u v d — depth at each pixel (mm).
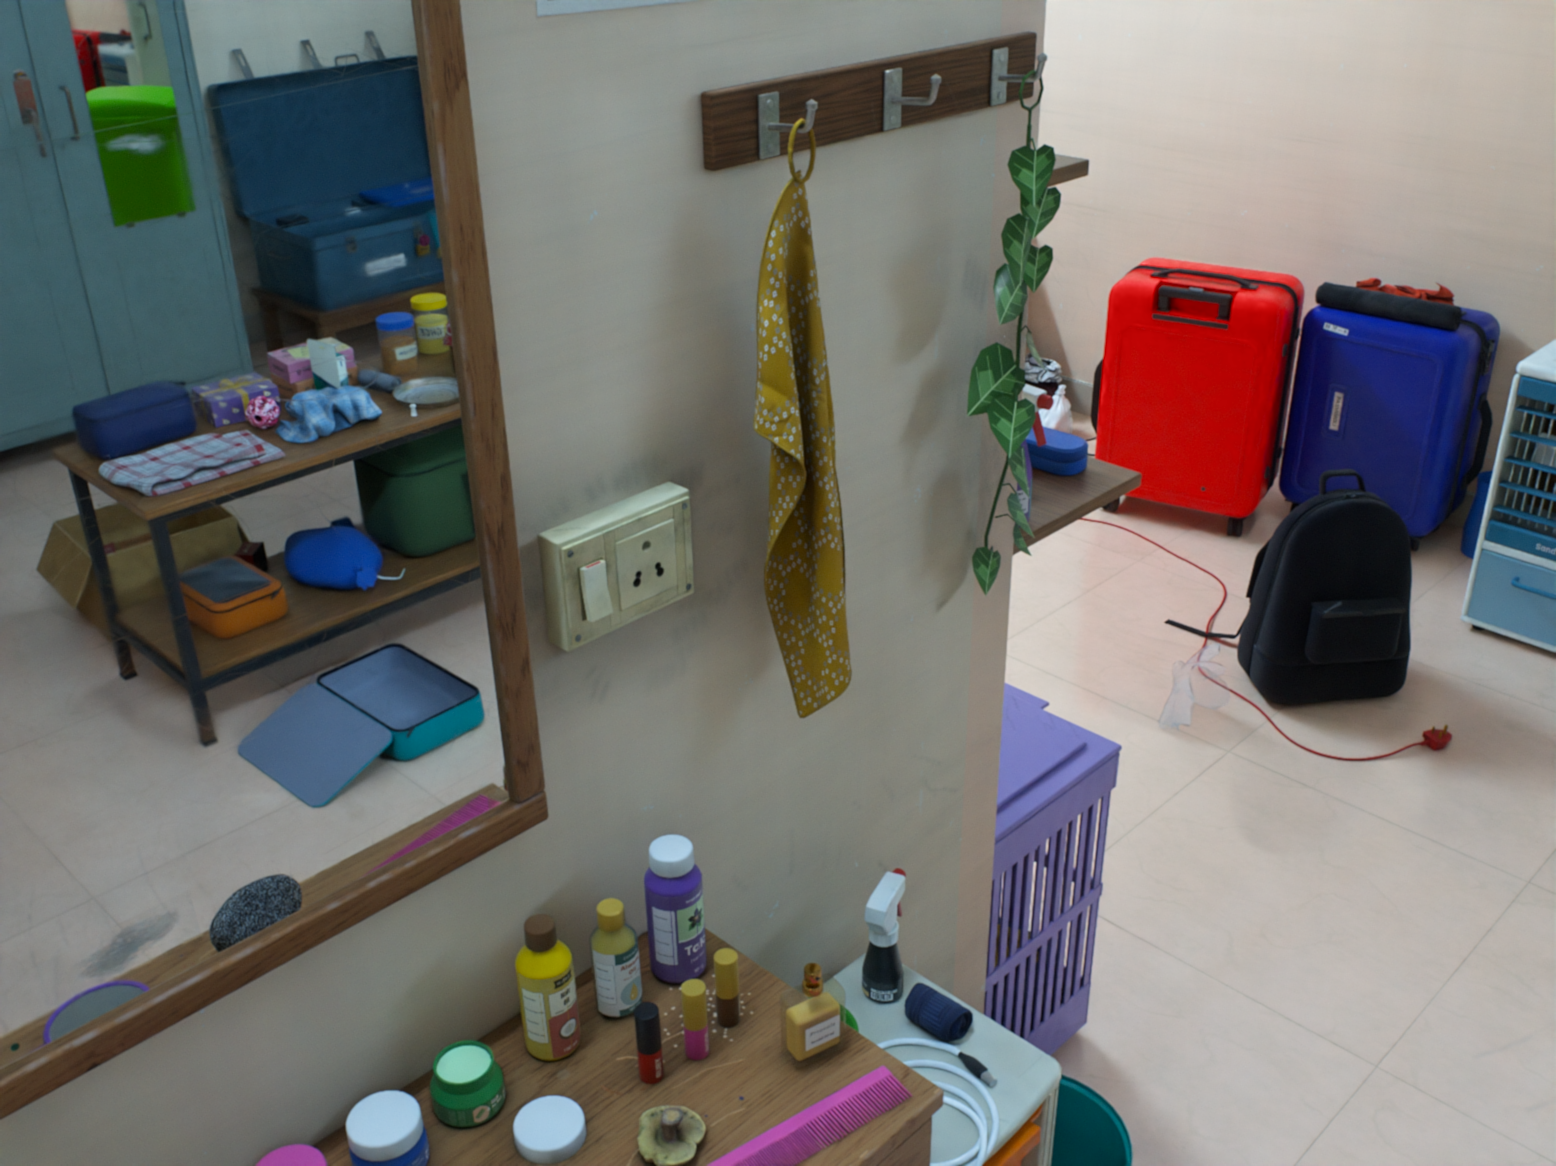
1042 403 1649
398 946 1209
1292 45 3858
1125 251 4429
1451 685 3285
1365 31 3715
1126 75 4226
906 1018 1597
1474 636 3471
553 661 1231
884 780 1652
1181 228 4271
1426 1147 2171
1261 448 3794
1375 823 2854
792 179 1176
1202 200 4194
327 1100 1207
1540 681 3293
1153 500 3999
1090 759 2100
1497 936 2567
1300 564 3086
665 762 1375
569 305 1124
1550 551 3288
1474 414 3729
